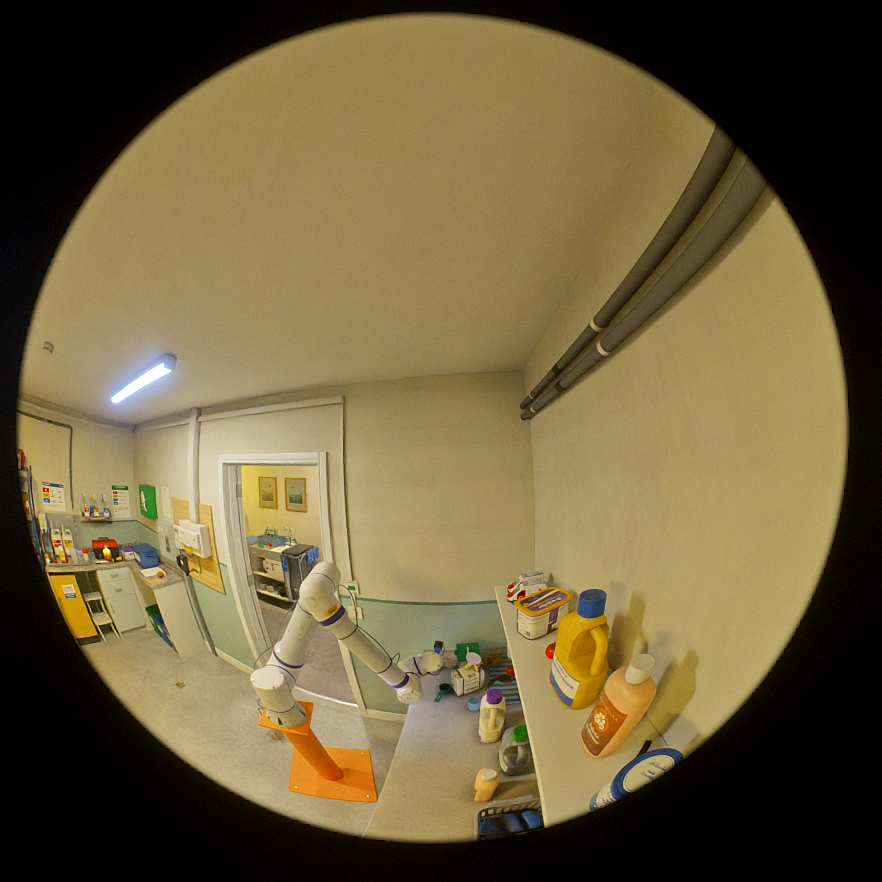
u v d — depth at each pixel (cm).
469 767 29.1
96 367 47.6
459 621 116.2
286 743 52.7
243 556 148.6
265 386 131.5
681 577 23.5
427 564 123.5
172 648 89.9
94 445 104.6
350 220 40.0
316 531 329.4
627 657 29.3
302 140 18.6
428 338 96.8
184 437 157.1
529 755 26.5
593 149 19.0
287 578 271.6
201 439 153.4
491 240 48.1
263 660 122.4
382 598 122.7
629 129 10.7
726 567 14.3
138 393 97.5
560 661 34.5
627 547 42.3
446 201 37.4
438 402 135.6
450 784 20.6
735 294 12.2
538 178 29.5
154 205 13.4
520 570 117.5
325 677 146.6
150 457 163.6
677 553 26.2
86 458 89.1
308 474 343.1
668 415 31.7
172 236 24.4
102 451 117.8
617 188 25.9
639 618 31.1
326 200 33.5
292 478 342.8
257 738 45.0
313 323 77.9
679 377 27.9
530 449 126.7
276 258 45.7
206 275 41.8
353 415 139.9
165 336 58.3
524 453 126.8
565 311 69.5
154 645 73.5
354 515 131.5
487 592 117.5
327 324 80.0
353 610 121.2
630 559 40.3
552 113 14.2
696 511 23.6
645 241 26.5
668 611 23.6
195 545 125.4
